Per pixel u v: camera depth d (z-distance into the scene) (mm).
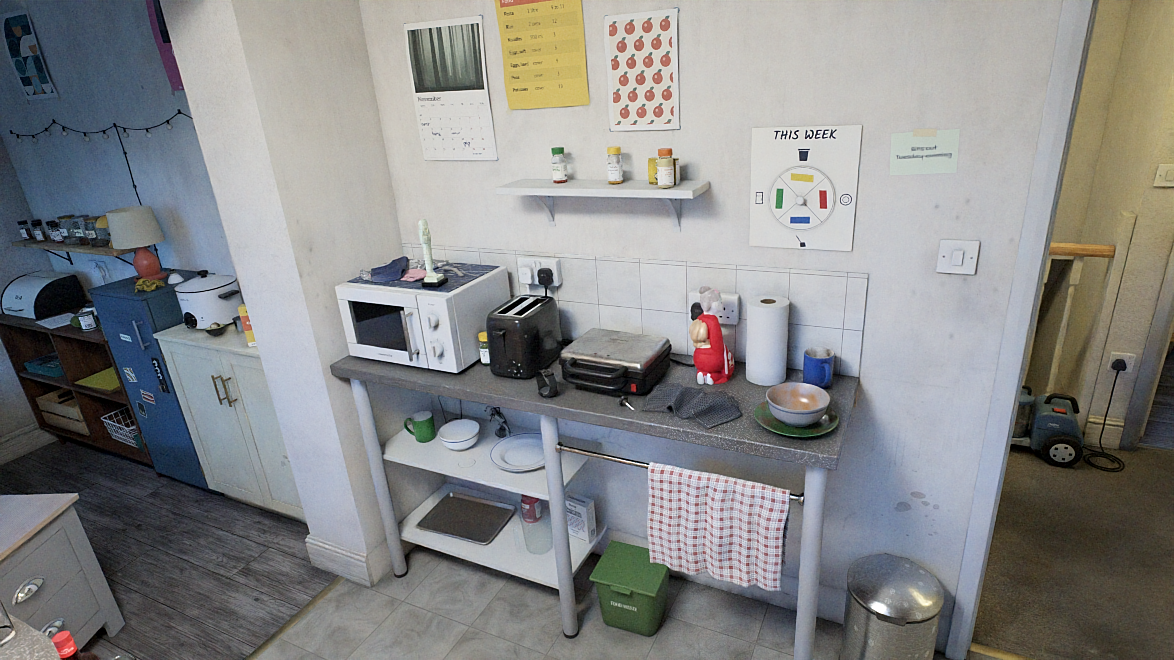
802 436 1547
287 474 2715
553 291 2203
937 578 1972
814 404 1659
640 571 2177
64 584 2167
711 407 1672
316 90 2028
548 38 1890
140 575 2650
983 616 2174
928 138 1563
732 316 1911
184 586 2572
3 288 3486
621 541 2497
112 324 2891
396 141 2276
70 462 3528
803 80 1639
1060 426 2857
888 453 1896
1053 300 4073
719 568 1817
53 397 3673
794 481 2068
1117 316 2811
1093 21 1390
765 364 1814
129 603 2506
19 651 1125
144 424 3102
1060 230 3610
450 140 2167
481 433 2477
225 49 1832
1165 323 2731
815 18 1578
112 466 3459
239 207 2053
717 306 1788
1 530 2047
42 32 2936
